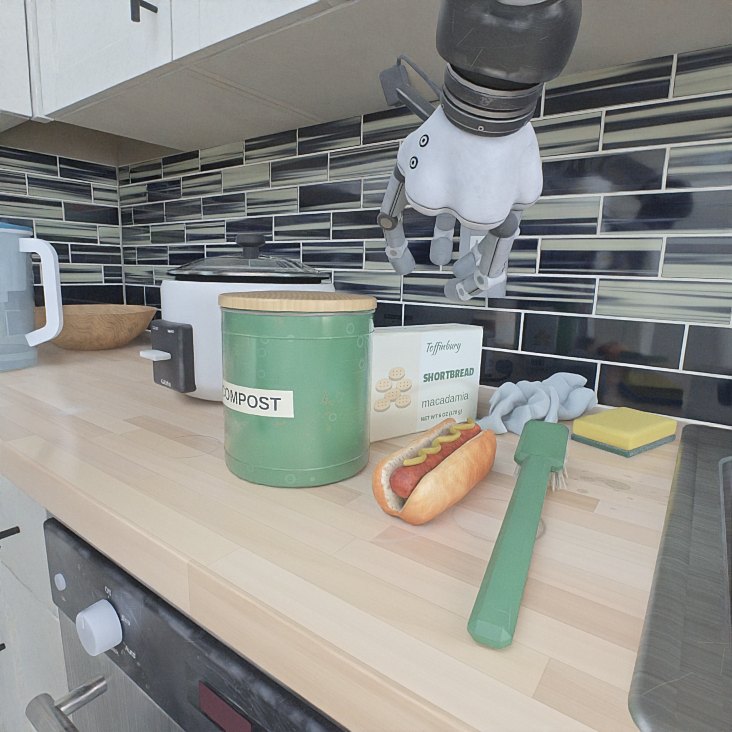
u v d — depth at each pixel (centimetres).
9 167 115.0
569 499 39.8
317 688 24.1
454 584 28.4
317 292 44.0
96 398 66.1
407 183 32.7
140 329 107.8
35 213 120.9
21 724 67.9
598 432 51.7
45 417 57.1
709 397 61.1
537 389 57.5
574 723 19.5
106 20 75.1
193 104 82.4
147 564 33.0
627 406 66.9
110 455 46.3
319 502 38.2
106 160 134.1
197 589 29.6
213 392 62.1
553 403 56.1
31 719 40.7
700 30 52.4
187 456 46.7
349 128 87.8
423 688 21.1
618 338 66.5
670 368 63.2
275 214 102.0
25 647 63.2
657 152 60.7
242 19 56.7
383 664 22.4
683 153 59.1
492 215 31.3
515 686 21.3
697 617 25.5
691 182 59.1
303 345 37.9
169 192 122.8
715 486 42.4
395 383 52.1
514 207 33.4
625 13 49.8
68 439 50.1
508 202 31.4
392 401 52.3
